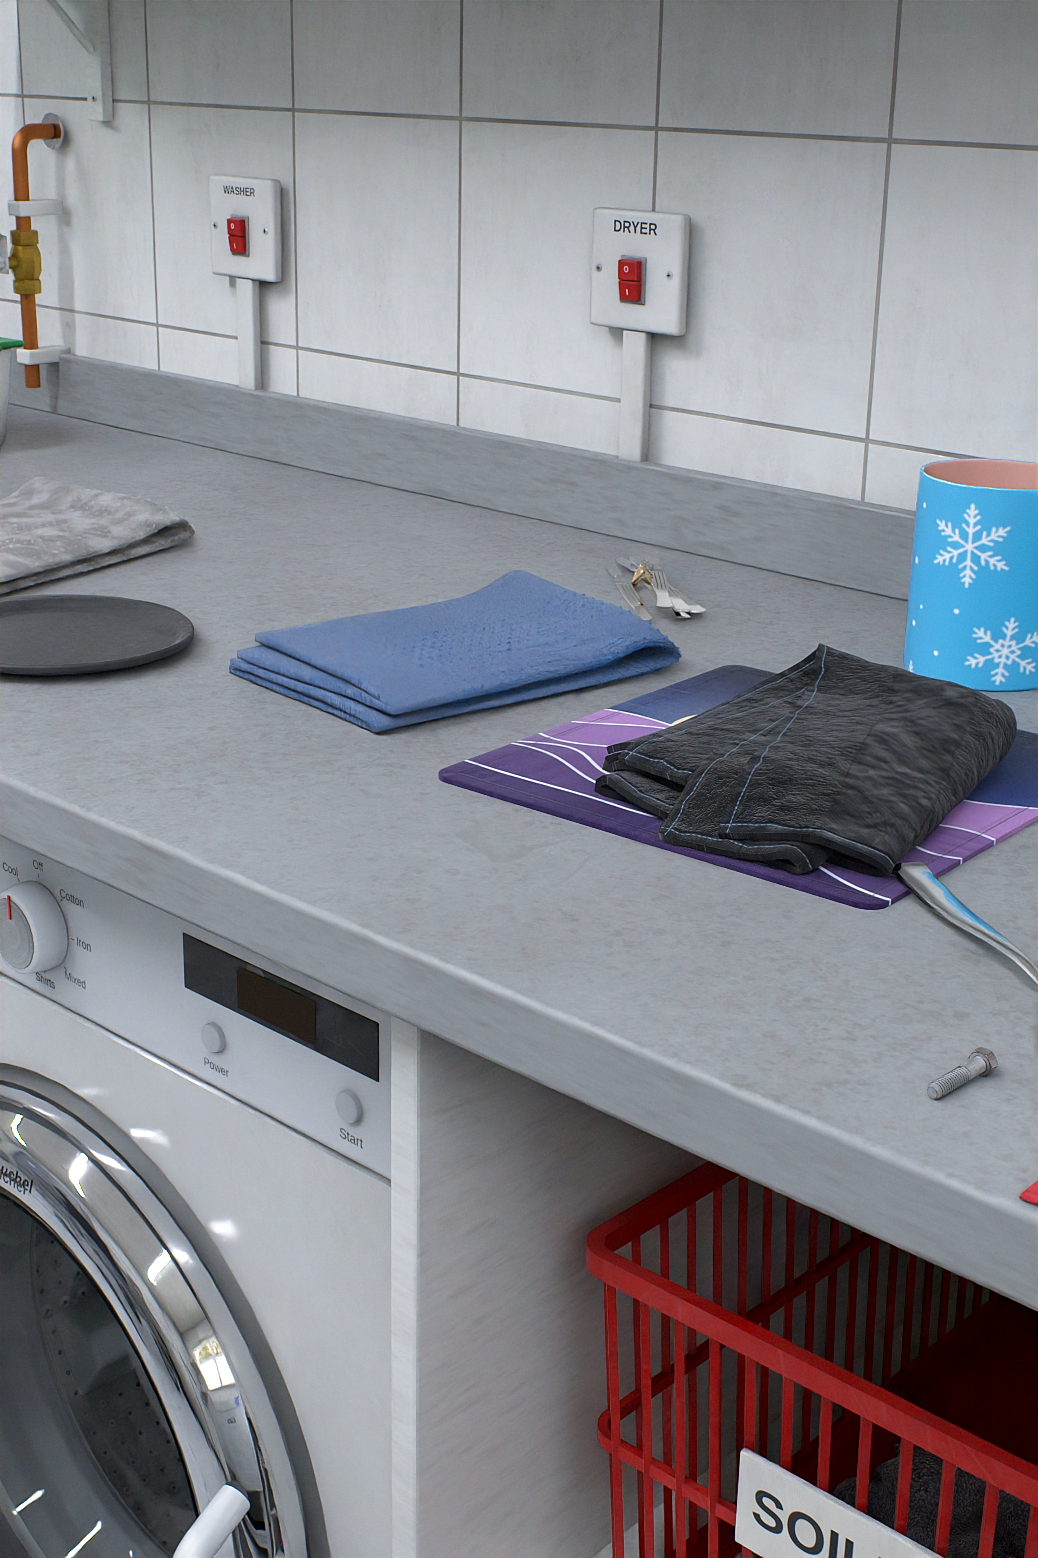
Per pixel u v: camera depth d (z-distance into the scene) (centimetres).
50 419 201.9
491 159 160.5
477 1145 95.6
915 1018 79.7
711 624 134.2
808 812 94.5
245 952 104.1
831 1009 80.3
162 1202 114.4
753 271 146.0
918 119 134.3
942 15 131.4
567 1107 100.1
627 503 156.0
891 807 95.5
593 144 153.2
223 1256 112.8
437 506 167.1
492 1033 82.4
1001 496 117.3
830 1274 115.5
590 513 158.8
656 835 97.0
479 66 159.1
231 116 180.0
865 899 90.1
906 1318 123.5
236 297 185.1
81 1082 118.9
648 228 149.0
